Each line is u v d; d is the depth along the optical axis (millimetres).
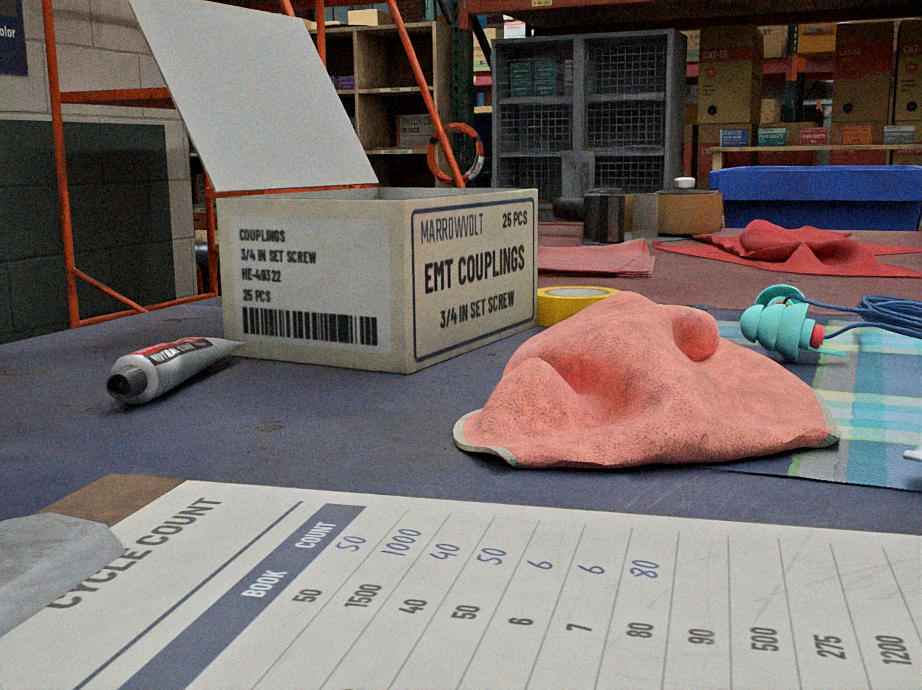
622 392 379
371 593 239
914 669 201
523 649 211
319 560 259
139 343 592
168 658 209
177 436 393
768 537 271
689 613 227
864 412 412
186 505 302
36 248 2849
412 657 209
